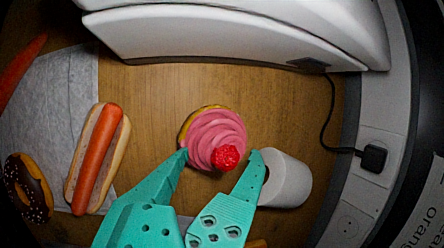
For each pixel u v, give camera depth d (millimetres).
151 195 74
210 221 53
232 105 175
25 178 70
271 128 199
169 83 148
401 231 83
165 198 86
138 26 53
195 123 122
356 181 187
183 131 133
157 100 148
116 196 149
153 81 143
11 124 74
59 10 78
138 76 136
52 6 69
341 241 181
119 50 79
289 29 64
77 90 114
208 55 119
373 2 52
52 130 108
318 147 245
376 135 150
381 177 136
